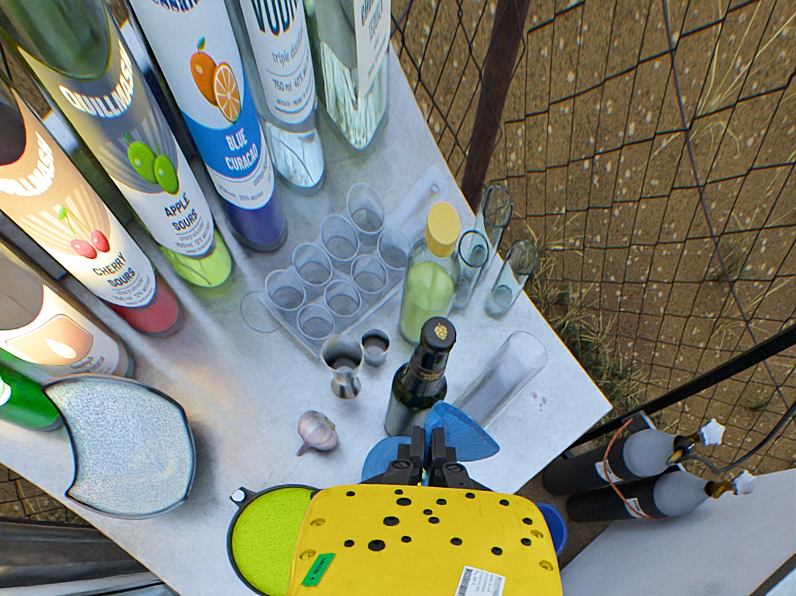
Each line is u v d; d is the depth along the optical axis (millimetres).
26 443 412
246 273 420
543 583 123
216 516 462
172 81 310
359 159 424
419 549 124
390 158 429
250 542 419
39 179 282
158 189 322
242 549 419
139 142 300
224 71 307
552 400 515
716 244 734
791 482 837
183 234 352
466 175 954
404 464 178
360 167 425
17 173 277
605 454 1020
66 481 424
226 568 476
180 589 469
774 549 712
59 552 491
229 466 454
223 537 468
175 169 322
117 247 329
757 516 823
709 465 727
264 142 356
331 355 396
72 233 307
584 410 526
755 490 905
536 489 1441
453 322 471
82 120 290
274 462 464
